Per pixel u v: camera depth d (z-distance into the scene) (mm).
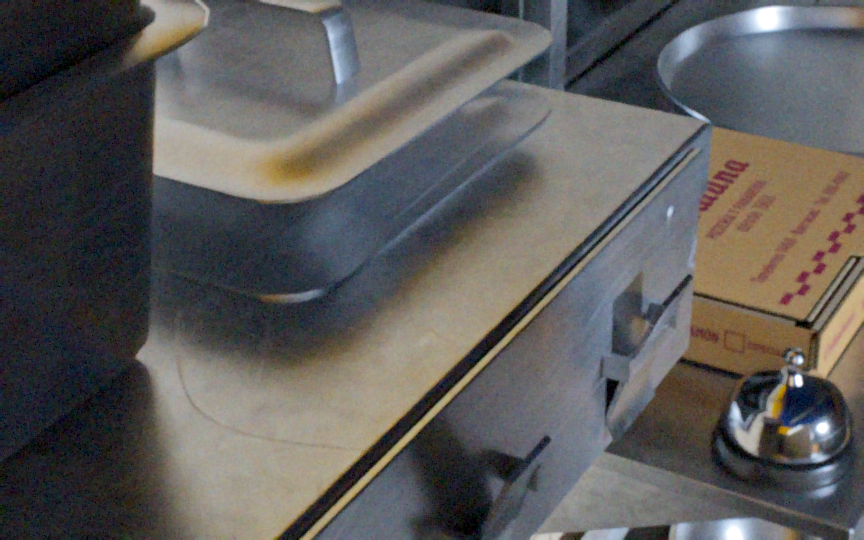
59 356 409
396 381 439
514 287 482
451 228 515
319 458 409
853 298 1051
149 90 407
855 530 910
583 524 1086
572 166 552
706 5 1628
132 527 386
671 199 550
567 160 556
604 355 527
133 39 391
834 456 941
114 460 410
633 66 1493
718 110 1401
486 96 595
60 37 374
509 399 469
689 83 1454
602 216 520
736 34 1548
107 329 423
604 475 1057
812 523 915
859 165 1191
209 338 460
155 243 507
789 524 924
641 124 581
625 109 593
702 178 587
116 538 383
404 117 516
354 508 399
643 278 545
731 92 1435
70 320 408
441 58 554
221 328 465
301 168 478
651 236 542
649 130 576
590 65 1497
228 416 426
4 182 368
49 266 393
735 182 1170
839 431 934
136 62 378
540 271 490
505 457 477
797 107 1404
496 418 464
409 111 521
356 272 491
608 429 551
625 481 1050
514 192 536
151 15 410
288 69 545
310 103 518
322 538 389
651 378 578
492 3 5230
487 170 551
